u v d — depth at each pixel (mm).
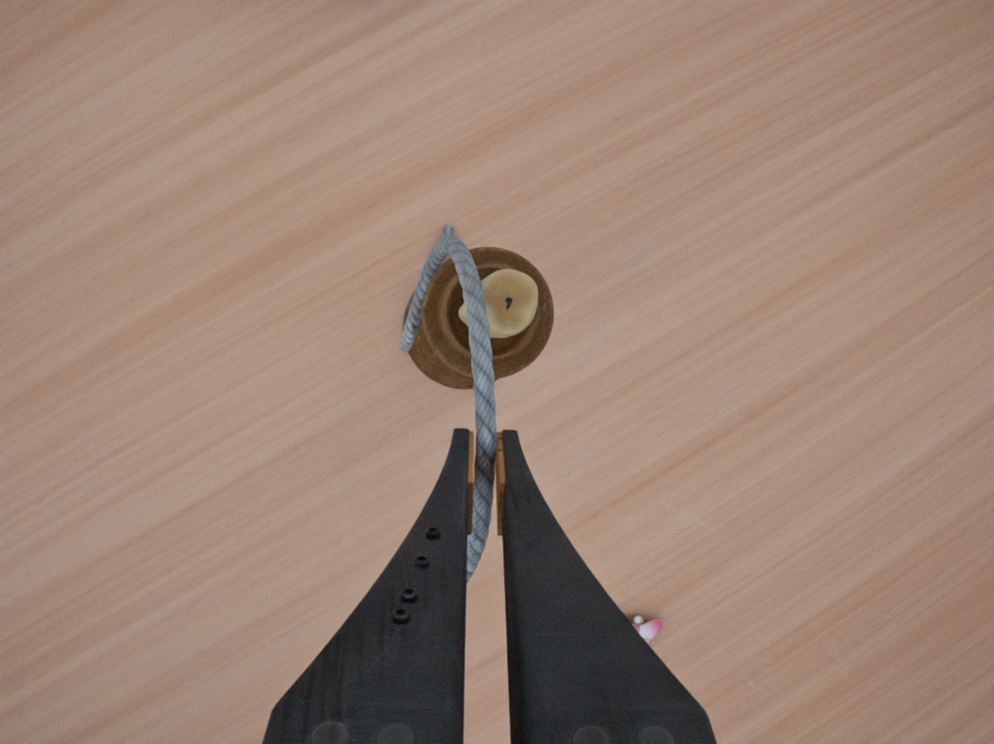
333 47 358
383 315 364
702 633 385
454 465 157
